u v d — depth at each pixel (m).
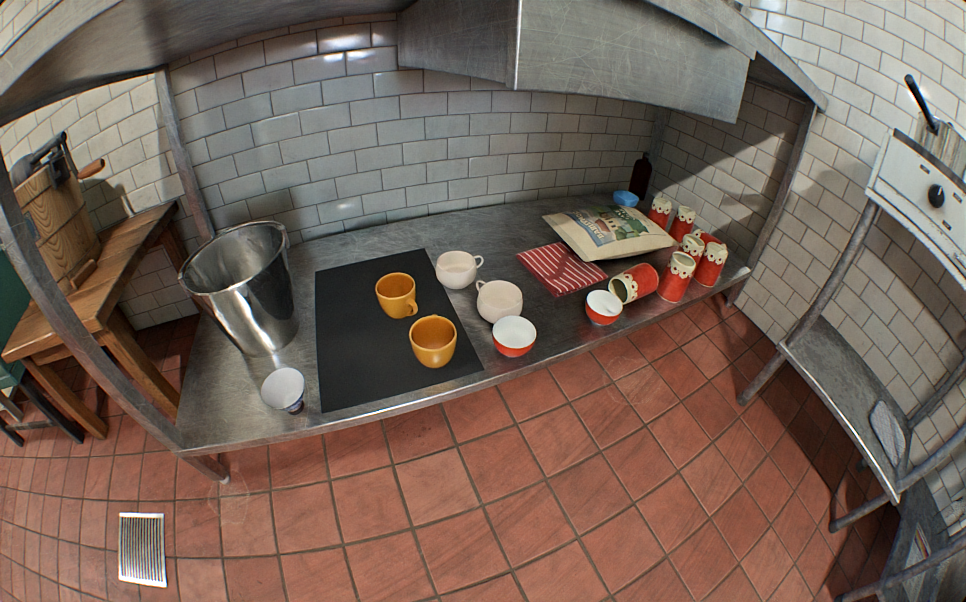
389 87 0.836
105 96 0.424
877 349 0.494
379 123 0.895
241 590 0.379
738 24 0.284
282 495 0.576
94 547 0.266
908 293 0.370
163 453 0.571
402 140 0.957
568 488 0.633
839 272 0.429
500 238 1.026
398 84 0.840
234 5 0.275
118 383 0.310
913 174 0.189
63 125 0.362
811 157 0.646
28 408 0.425
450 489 0.634
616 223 0.926
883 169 0.259
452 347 0.603
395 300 0.681
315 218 0.999
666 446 0.692
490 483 0.648
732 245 1.070
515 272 0.894
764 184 0.864
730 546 0.456
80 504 0.330
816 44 0.449
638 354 0.929
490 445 0.720
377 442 0.711
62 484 0.332
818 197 0.662
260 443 0.502
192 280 0.536
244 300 0.519
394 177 1.025
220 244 0.620
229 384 0.573
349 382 0.607
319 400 0.573
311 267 0.893
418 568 0.495
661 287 0.822
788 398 0.744
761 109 0.768
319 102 0.784
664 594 0.411
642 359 0.913
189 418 0.492
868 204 0.327
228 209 0.846
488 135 1.053
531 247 0.992
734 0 0.375
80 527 0.279
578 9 0.242
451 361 0.659
